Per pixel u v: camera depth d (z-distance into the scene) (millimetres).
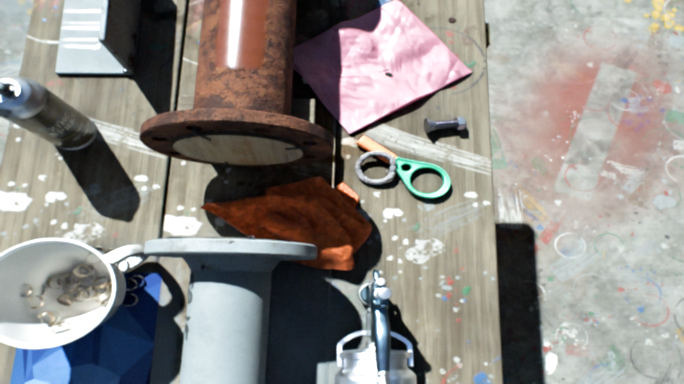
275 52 615
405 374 610
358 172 743
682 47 1694
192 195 733
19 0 1630
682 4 1735
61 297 666
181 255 585
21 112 595
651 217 1544
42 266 659
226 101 581
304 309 701
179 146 605
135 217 722
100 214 721
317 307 702
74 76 771
